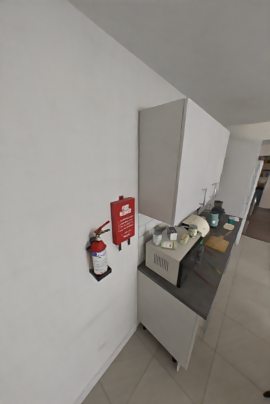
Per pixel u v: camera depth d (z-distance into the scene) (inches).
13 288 21.66
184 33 23.16
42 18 17.24
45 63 18.41
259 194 222.07
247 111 60.50
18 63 16.60
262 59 28.92
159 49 26.64
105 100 25.85
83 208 27.60
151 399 42.38
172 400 42.25
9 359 23.67
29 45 16.94
